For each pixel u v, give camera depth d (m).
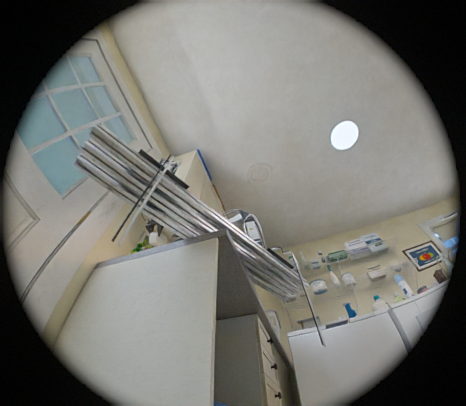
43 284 0.572
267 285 0.963
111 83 1.314
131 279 0.684
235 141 2.040
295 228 2.734
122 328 0.525
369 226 2.712
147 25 1.428
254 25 1.467
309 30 1.478
